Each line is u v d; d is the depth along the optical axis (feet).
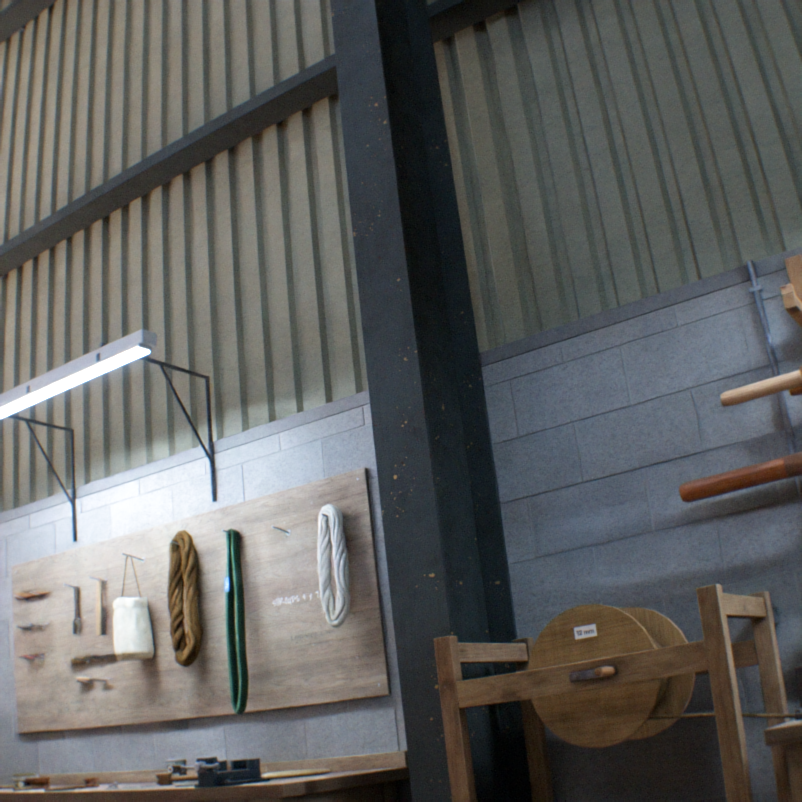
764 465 10.210
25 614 17.207
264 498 14.600
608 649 9.660
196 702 14.571
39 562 17.239
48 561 17.100
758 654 10.044
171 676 14.948
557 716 9.800
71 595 16.586
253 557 14.498
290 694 13.654
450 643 10.201
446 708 10.067
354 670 13.160
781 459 10.133
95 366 14.049
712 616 8.787
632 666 9.107
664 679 10.122
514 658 11.226
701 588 8.898
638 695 9.392
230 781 11.182
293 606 13.924
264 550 14.409
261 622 14.182
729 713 8.508
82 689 16.013
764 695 9.914
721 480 10.422
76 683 16.121
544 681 9.557
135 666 15.417
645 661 9.049
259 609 14.248
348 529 13.668
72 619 16.462
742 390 10.387
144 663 15.318
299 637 13.761
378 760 12.635
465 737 9.957
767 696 9.895
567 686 9.416
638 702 9.377
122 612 15.061
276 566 14.230
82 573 16.528
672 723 10.143
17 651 17.157
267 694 13.872
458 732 9.936
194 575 14.787
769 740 8.204
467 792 9.738
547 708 9.877
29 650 16.969
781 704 9.796
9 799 13.049
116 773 15.176
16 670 17.083
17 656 17.133
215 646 14.572
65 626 16.532
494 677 9.856
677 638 10.289
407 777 12.362
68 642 16.416
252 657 14.149
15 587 17.509
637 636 9.527
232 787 10.916
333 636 13.453
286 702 13.664
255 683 14.027
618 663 9.188
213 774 11.081
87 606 16.306
